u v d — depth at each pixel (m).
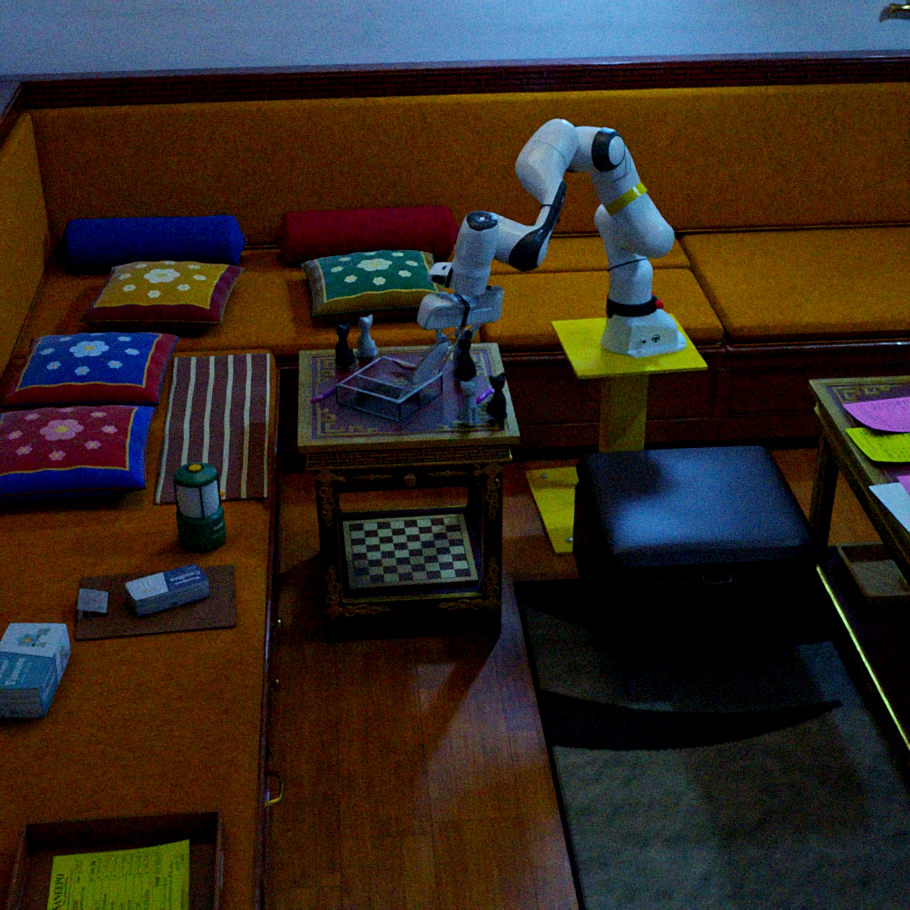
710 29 4.683
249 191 4.729
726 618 3.448
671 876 3.047
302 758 3.378
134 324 4.252
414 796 3.269
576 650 3.703
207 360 4.126
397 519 4.007
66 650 2.956
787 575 3.400
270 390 4.020
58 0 4.484
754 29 4.693
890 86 4.718
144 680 2.919
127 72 4.574
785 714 3.485
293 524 4.229
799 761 3.344
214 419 3.833
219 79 4.553
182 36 4.569
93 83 4.529
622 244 3.830
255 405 3.897
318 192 4.747
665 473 3.630
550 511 4.255
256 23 4.566
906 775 3.300
